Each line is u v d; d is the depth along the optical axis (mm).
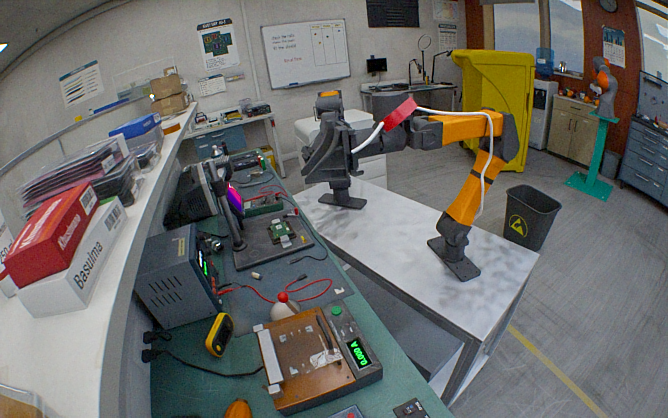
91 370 113
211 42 2737
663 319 801
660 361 581
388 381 467
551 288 1387
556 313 1229
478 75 2486
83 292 161
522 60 2135
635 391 573
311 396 407
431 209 1031
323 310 577
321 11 3060
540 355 1050
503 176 2697
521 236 1674
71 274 153
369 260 831
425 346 1014
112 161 301
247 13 2744
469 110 2973
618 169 2404
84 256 177
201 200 1042
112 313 160
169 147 567
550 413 774
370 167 1901
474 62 2253
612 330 986
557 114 2752
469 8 3694
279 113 3461
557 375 924
